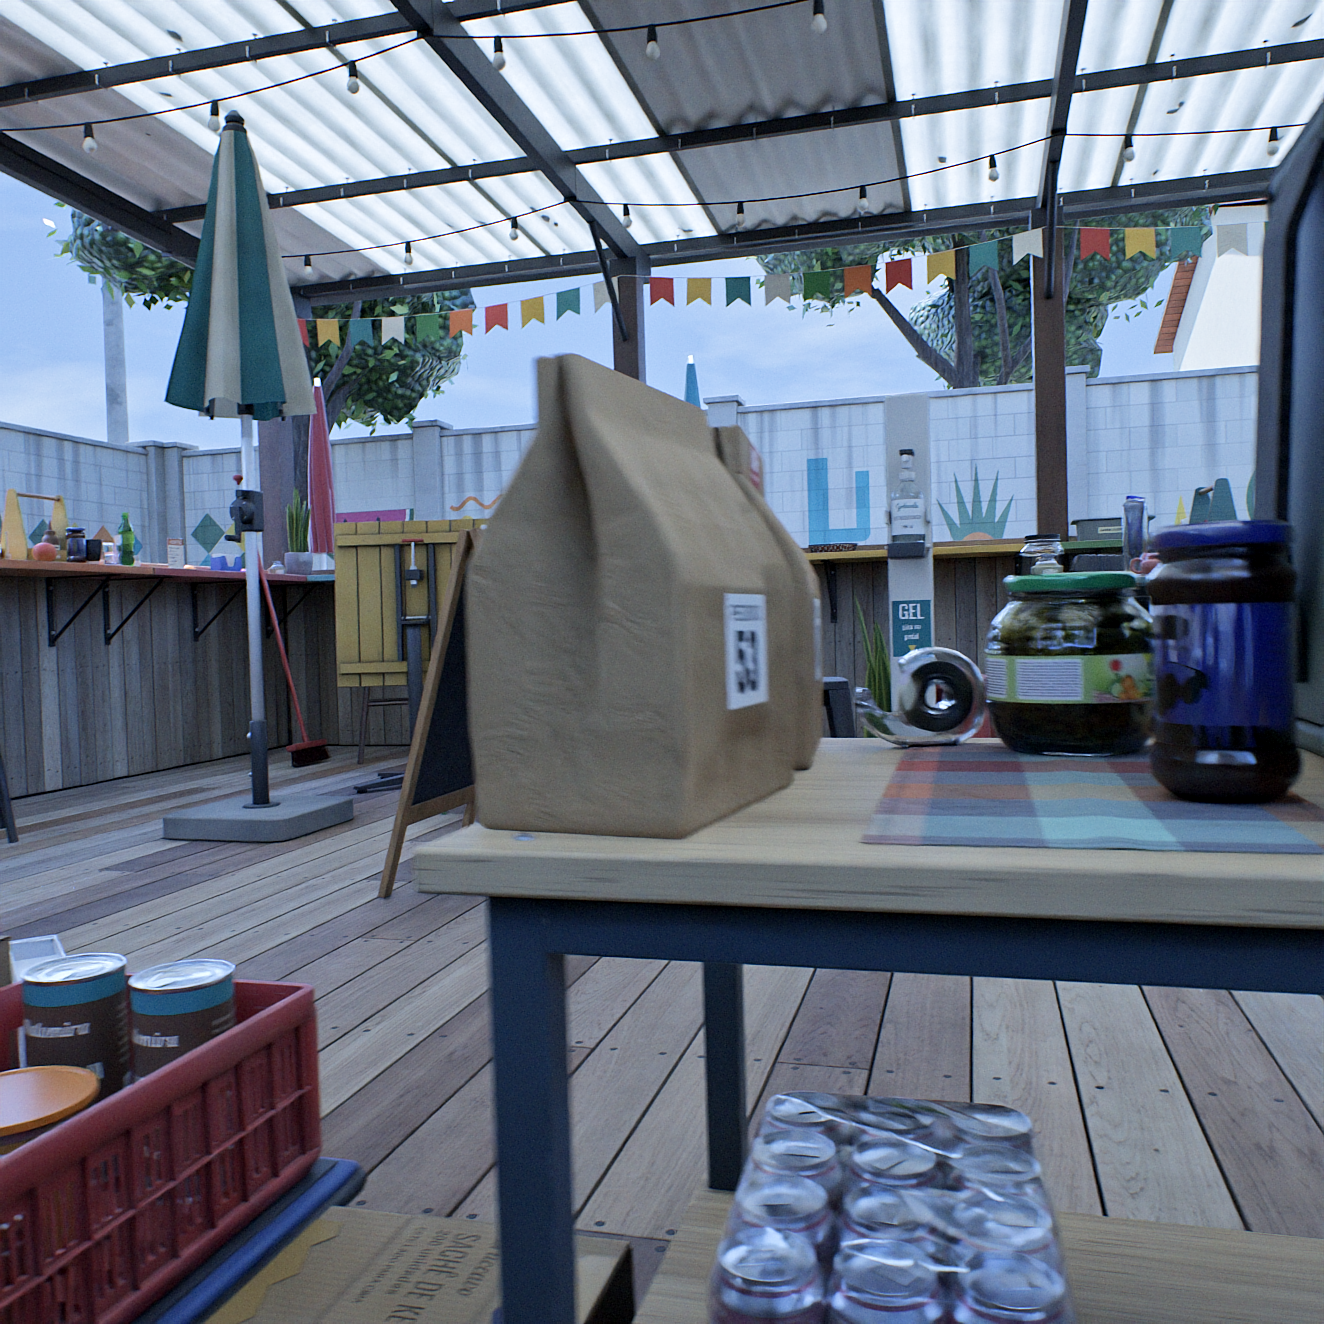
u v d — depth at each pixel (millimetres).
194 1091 889
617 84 4584
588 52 4335
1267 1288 803
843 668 5654
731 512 662
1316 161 693
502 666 569
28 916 2685
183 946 2386
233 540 3675
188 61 4213
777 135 4852
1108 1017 1815
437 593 4815
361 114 4732
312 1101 1034
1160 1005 1862
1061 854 482
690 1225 908
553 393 553
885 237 6105
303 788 4736
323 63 4377
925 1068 1634
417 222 5893
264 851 3397
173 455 12956
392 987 2073
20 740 4676
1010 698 805
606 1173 1365
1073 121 4976
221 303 3600
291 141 5019
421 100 4649
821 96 4695
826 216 5991
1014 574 5420
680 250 6177
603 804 551
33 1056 997
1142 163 5402
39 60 4304
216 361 3575
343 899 2762
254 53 4138
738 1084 957
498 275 6561
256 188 3694
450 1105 1554
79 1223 773
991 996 1931
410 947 2329
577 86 4588
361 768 5361
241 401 3629
